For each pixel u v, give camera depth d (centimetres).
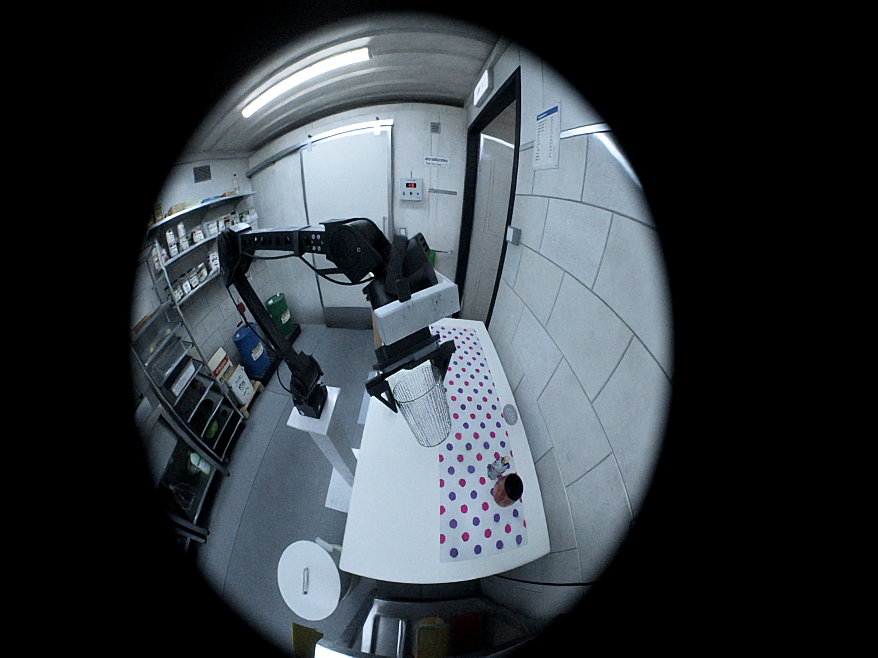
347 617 46.0
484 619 36.2
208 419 83.5
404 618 38.4
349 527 33.1
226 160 83.4
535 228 50.7
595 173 16.6
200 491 58.0
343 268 22.8
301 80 45.4
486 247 164.0
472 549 28.5
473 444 48.8
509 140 105.8
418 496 39.4
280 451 119.9
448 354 26.3
